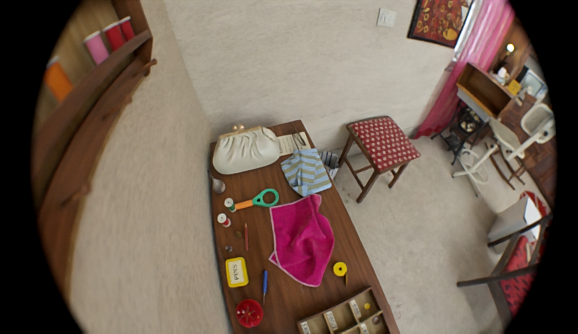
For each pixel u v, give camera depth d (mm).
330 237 485
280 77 792
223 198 574
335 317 361
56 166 75
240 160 590
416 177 1440
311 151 678
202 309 287
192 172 499
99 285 97
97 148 135
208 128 817
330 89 944
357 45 761
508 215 883
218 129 898
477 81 990
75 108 80
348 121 1217
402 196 1334
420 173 1465
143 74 256
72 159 94
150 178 272
